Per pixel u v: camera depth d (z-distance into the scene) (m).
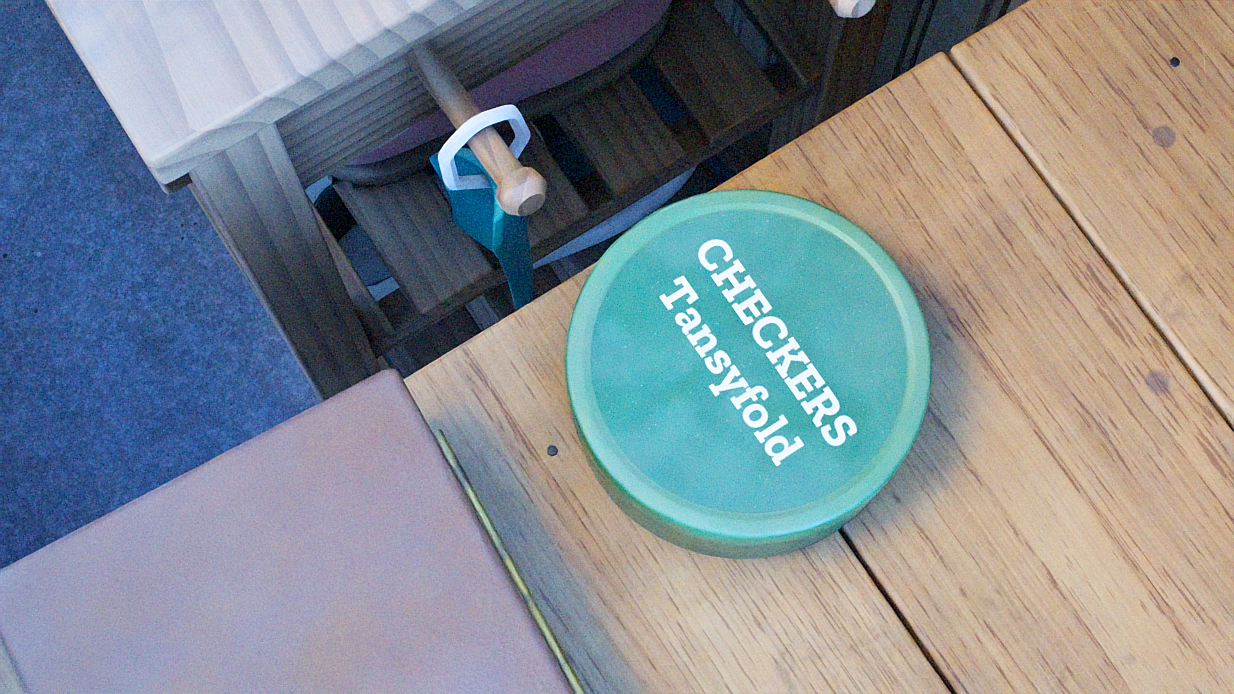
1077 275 0.715
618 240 0.666
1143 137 0.731
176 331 1.485
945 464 0.695
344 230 1.171
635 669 0.675
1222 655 0.676
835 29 0.951
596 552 0.687
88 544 0.612
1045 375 0.705
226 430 1.463
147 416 1.466
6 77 1.546
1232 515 0.690
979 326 0.710
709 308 0.660
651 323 0.658
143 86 0.629
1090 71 0.738
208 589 0.608
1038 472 0.694
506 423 0.700
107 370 1.476
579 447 0.698
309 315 0.862
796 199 0.670
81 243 1.505
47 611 0.606
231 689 0.599
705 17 1.009
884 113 0.734
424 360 1.181
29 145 1.529
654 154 0.987
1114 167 0.727
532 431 0.699
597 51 0.962
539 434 0.699
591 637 0.678
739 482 0.643
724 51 1.003
